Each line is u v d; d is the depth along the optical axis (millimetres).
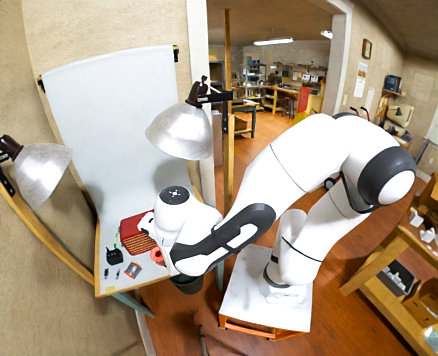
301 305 554
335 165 221
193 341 877
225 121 489
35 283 292
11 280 215
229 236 271
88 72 550
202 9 608
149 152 885
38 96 504
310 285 619
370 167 186
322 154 213
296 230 441
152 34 613
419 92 1736
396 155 158
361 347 636
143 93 713
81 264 594
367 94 1630
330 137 205
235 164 2725
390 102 2174
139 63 630
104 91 627
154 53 632
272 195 254
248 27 2985
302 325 485
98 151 753
